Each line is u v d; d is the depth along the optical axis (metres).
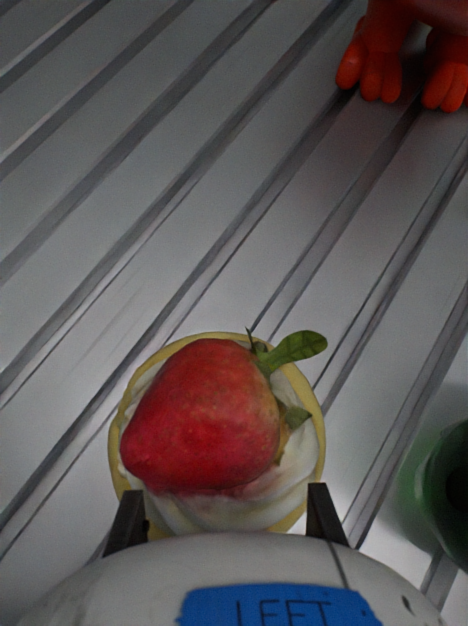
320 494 0.088
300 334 0.118
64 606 0.054
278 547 0.058
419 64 0.237
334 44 0.236
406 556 0.157
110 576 0.056
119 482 0.123
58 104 0.207
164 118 0.210
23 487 0.154
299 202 0.201
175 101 0.229
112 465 0.125
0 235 0.183
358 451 0.168
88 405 0.165
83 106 0.208
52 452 0.159
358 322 0.198
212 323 0.179
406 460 0.168
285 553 0.057
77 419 0.163
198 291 0.196
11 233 0.184
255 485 0.116
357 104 0.224
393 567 0.156
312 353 0.117
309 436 0.125
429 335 0.186
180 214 0.194
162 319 0.183
